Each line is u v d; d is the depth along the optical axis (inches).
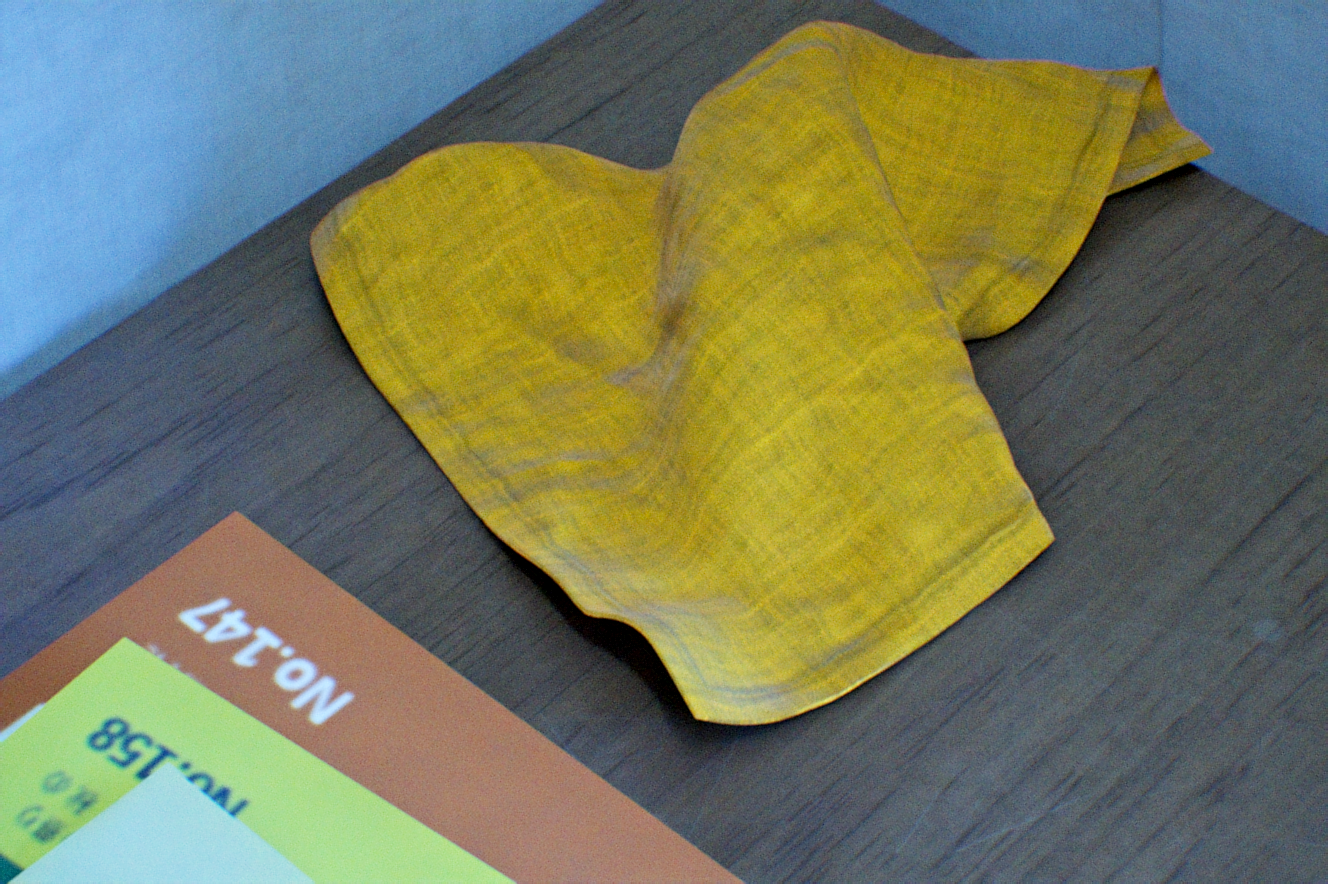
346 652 29.31
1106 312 33.17
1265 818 28.24
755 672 29.71
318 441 32.59
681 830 28.60
